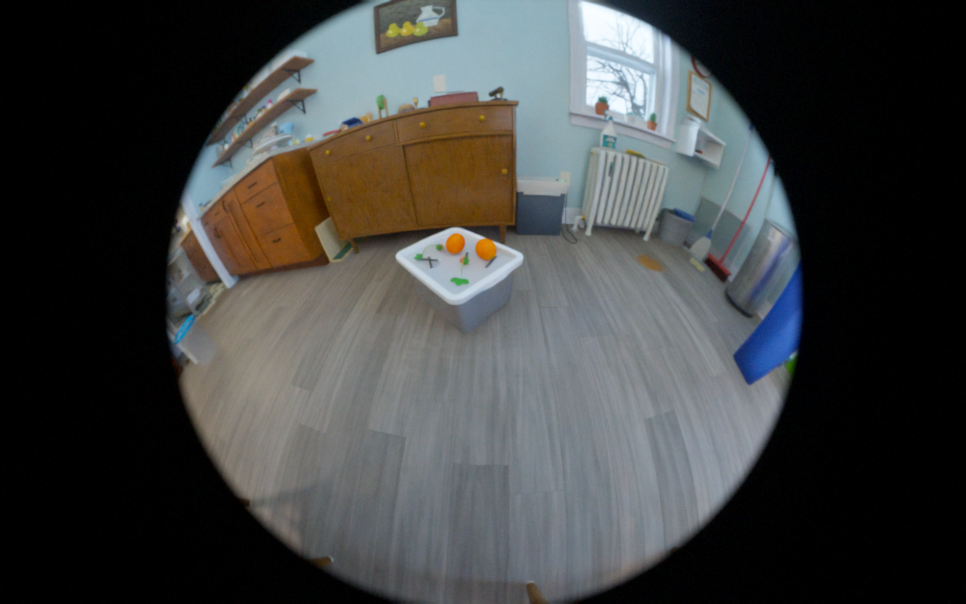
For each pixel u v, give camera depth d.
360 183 0.974
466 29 0.595
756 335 0.393
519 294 0.936
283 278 1.213
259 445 0.361
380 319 0.855
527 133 1.115
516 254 0.760
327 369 0.656
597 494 0.339
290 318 0.872
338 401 0.563
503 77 0.850
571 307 0.858
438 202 1.095
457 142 0.864
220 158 0.660
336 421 0.508
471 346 0.740
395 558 0.220
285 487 0.289
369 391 0.603
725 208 0.882
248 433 0.376
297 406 0.521
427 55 0.723
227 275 1.197
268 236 0.965
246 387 0.524
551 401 0.568
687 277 0.986
